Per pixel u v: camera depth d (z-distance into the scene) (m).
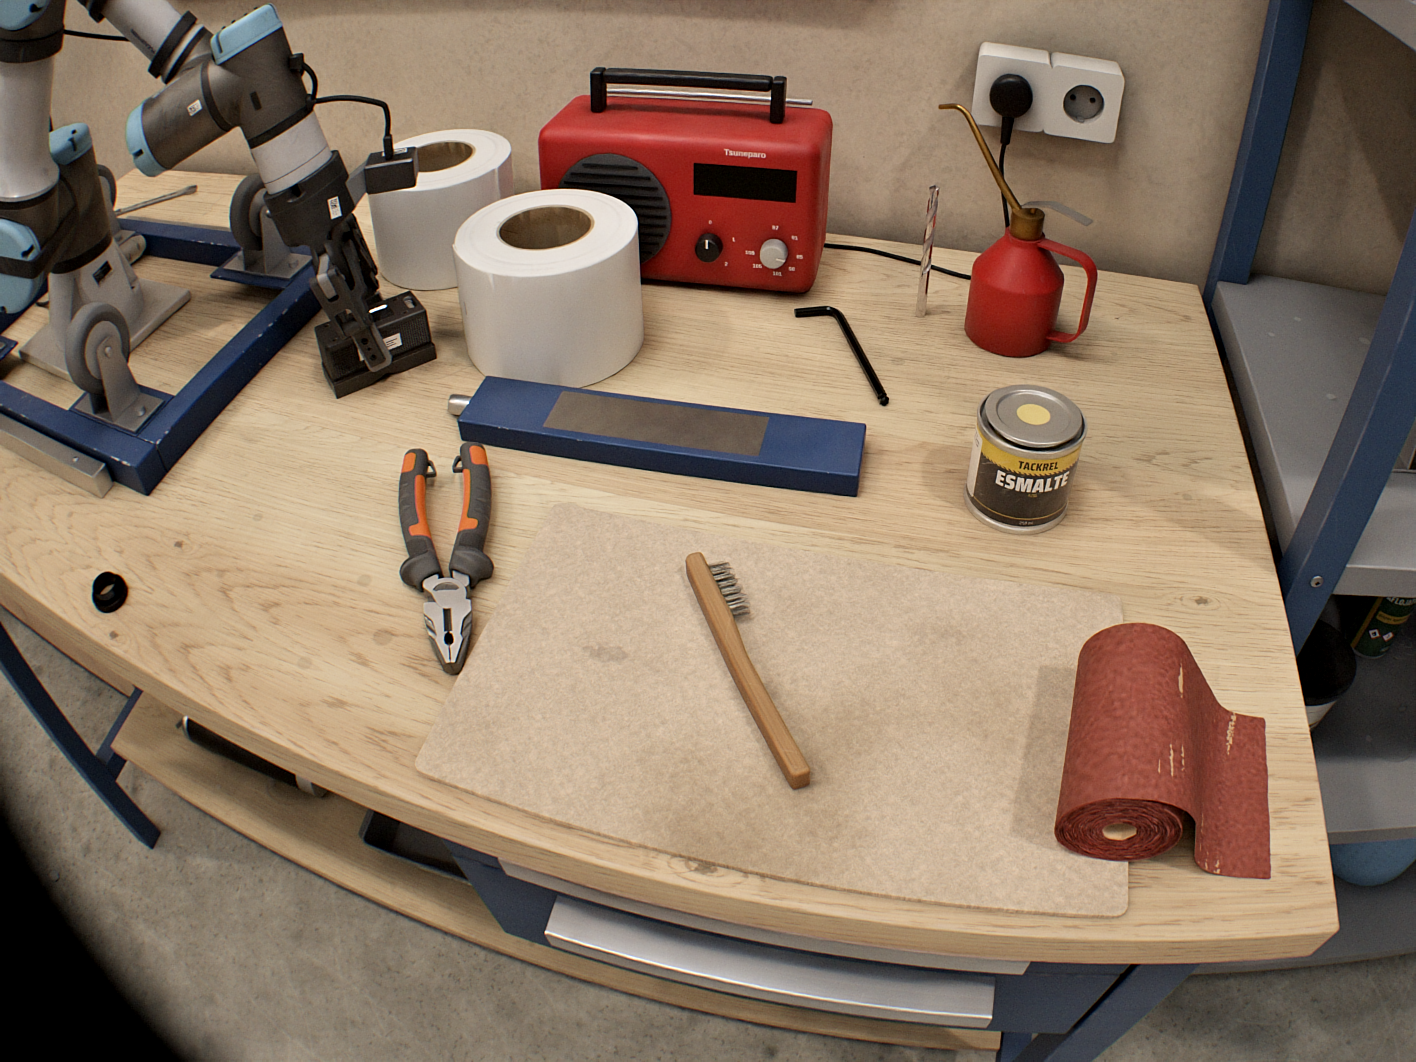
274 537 0.538
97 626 0.425
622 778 0.439
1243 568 0.621
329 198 0.616
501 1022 0.936
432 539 0.568
